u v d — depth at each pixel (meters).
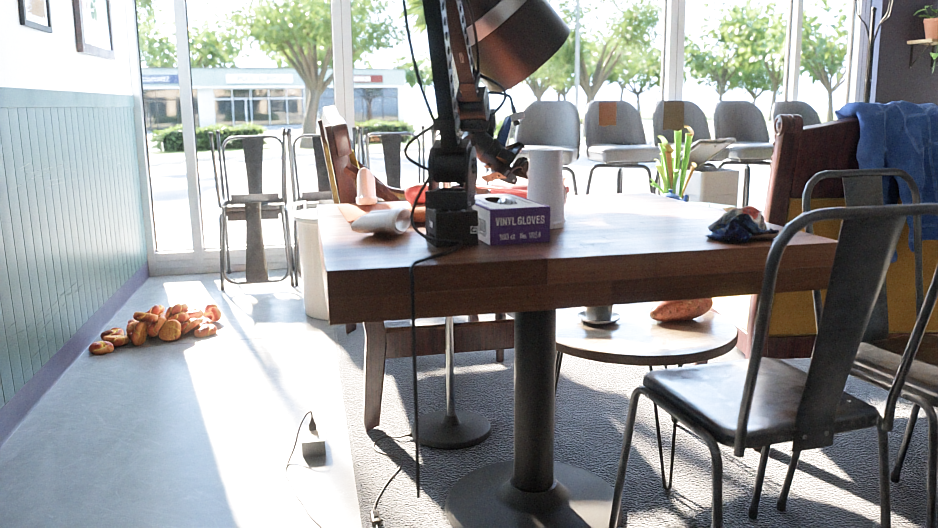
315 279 3.601
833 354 1.249
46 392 2.708
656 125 4.955
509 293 1.310
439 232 1.414
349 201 2.192
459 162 1.426
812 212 1.103
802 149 1.989
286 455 2.226
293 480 2.075
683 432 2.328
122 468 2.138
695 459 2.148
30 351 2.589
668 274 1.372
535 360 1.773
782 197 2.042
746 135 5.185
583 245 1.428
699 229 1.598
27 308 2.586
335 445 2.292
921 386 1.480
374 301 1.260
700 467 2.099
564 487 1.925
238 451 2.251
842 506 1.872
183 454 2.230
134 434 2.367
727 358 3.000
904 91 5.428
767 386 1.514
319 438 2.234
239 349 3.210
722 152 4.758
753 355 1.188
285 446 2.286
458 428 2.313
